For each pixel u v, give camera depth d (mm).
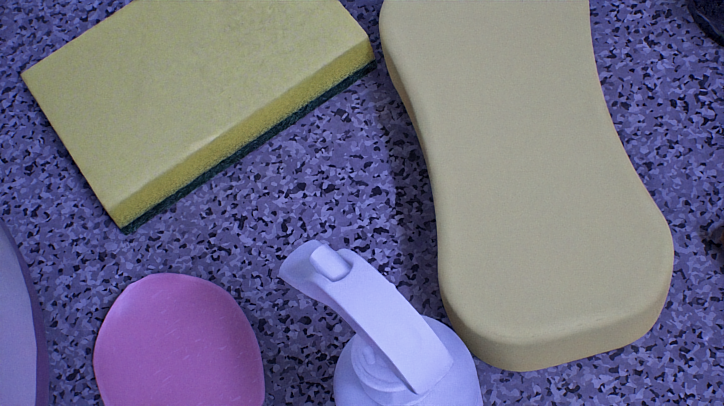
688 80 518
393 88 539
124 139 515
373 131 531
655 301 438
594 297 437
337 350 489
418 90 486
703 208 492
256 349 487
